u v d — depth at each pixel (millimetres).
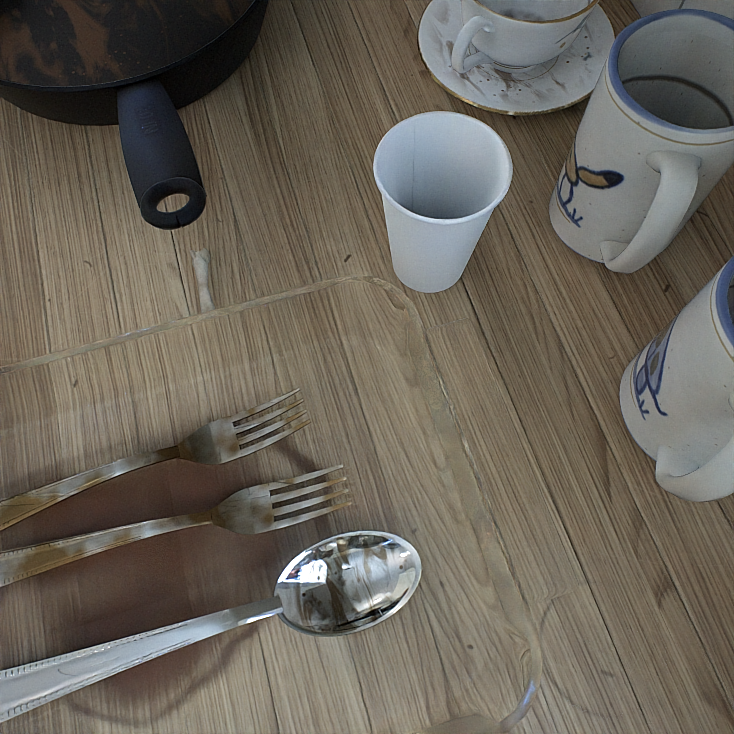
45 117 441
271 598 307
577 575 329
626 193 336
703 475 260
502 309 388
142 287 396
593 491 345
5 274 400
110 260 404
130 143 363
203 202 335
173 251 406
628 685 309
